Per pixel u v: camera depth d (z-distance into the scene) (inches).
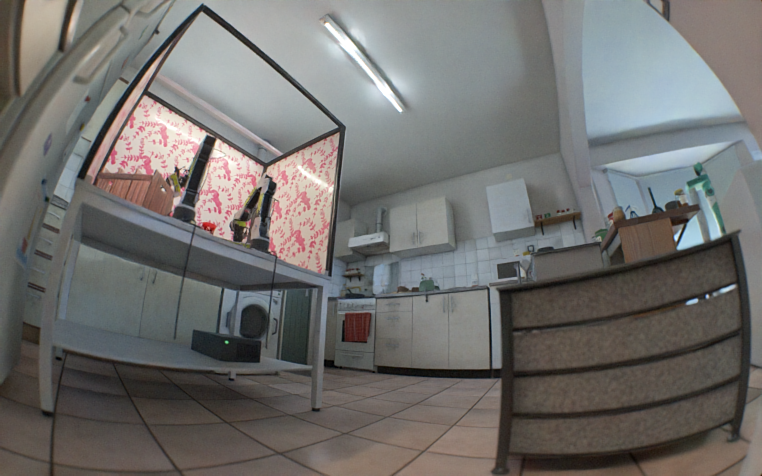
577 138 83.23
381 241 138.75
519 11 56.05
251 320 98.91
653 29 39.52
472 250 127.99
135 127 52.85
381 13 64.30
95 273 45.76
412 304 112.43
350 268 167.12
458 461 25.08
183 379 53.44
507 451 21.11
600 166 101.17
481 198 133.49
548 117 95.17
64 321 30.37
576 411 18.90
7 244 10.33
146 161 55.86
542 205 113.88
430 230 130.15
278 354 90.09
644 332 16.71
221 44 71.02
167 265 56.93
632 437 13.35
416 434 36.17
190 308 66.95
